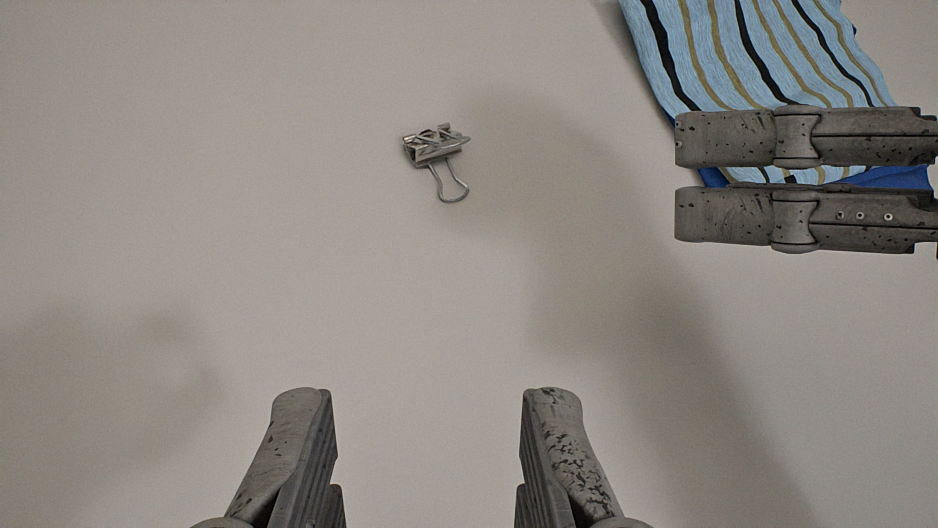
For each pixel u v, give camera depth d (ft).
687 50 1.519
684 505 1.171
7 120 1.169
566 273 1.297
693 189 0.821
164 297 1.116
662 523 1.150
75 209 1.137
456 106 1.390
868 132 0.649
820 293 1.416
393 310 1.195
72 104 1.210
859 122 0.658
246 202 1.212
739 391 1.282
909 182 1.559
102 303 1.088
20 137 1.163
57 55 1.242
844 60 1.672
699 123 0.797
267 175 1.241
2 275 1.065
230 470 1.036
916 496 1.280
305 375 1.119
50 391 1.017
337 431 1.096
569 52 1.516
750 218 0.753
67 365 1.038
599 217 1.362
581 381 1.220
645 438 1.204
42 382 1.019
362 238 1.235
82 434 1.005
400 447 1.108
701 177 1.437
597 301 1.289
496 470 1.127
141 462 1.010
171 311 1.110
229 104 1.281
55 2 1.286
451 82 1.411
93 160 1.178
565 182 1.376
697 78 1.530
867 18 1.855
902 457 1.307
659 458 1.195
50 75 1.223
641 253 1.351
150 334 1.088
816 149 0.690
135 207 1.163
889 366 1.386
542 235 1.317
